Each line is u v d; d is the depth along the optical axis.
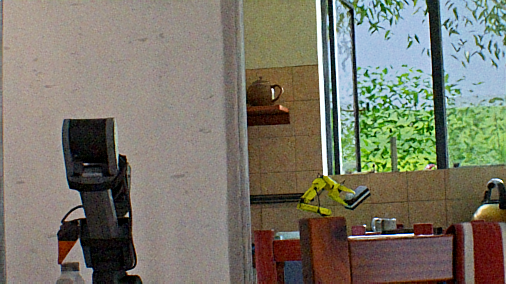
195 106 2.633
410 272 1.157
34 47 2.747
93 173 1.738
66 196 2.676
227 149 2.607
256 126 5.173
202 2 2.660
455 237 1.188
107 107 2.682
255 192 5.136
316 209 4.622
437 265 1.172
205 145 2.614
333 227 1.128
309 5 5.193
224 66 2.633
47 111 2.713
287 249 2.593
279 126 5.150
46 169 2.696
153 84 2.663
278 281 4.500
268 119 5.145
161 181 2.630
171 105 2.653
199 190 2.605
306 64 5.161
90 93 2.700
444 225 4.938
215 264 2.574
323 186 4.660
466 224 1.198
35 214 2.694
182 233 2.609
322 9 5.282
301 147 5.116
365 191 4.768
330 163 5.186
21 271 2.689
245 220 2.550
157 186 2.630
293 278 3.378
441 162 5.076
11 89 2.749
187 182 2.619
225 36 2.642
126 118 2.669
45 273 2.666
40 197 2.694
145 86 2.669
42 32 2.744
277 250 2.598
